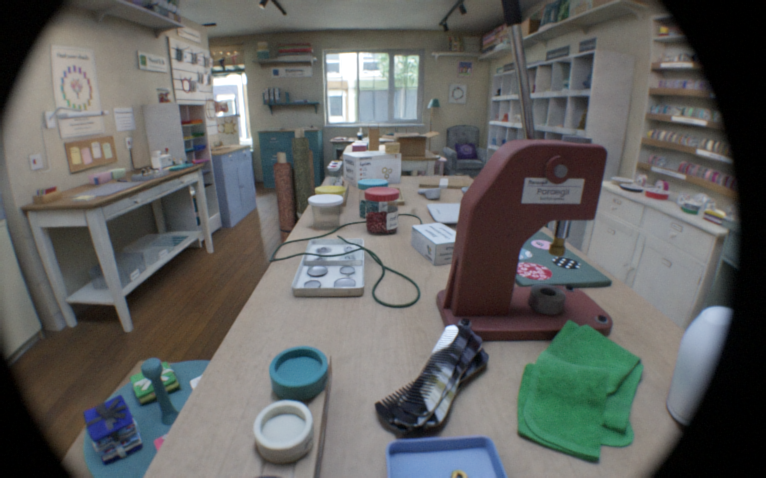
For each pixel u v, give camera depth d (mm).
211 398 329
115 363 1577
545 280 536
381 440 286
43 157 1700
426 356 390
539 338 408
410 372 366
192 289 2324
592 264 614
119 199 1763
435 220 840
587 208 380
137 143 2604
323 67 5403
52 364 1517
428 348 404
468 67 5323
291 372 311
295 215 1498
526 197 377
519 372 359
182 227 3005
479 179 402
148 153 2759
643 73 2121
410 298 514
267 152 5311
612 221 2027
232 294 2261
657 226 1644
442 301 458
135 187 1868
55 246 1811
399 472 253
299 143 1295
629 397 307
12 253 1506
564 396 300
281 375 308
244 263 2733
